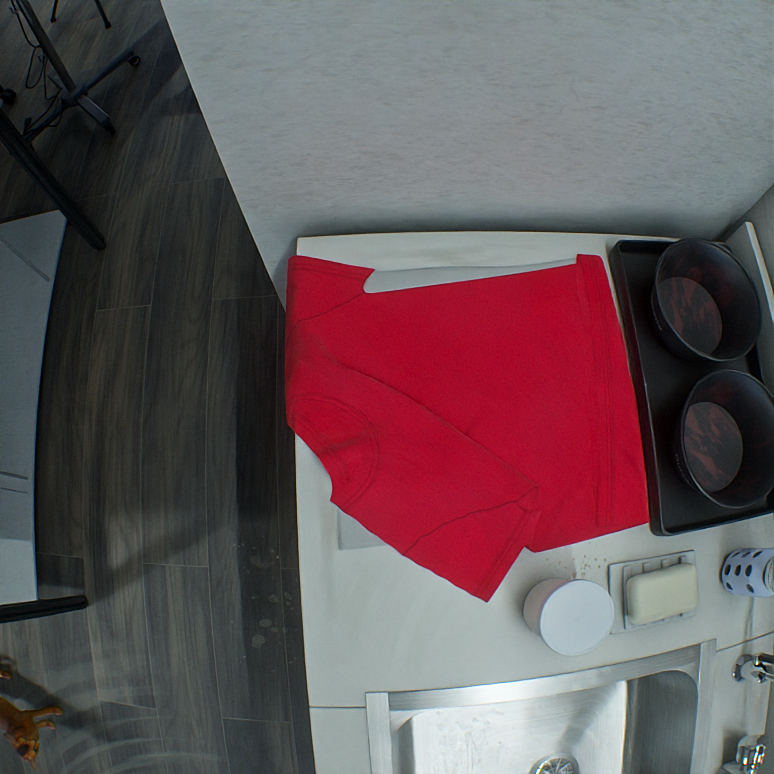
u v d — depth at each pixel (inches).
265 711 50.74
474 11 13.74
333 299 24.41
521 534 21.52
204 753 48.87
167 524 55.76
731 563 20.82
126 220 65.22
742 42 13.29
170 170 67.24
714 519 22.07
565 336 24.20
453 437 22.30
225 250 64.07
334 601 21.29
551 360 23.92
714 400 23.15
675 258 23.49
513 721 25.66
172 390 59.57
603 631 17.98
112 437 58.00
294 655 52.60
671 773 20.33
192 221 65.12
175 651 52.08
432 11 13.77
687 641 20.80
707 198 23.42
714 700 19.92
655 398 23.54
